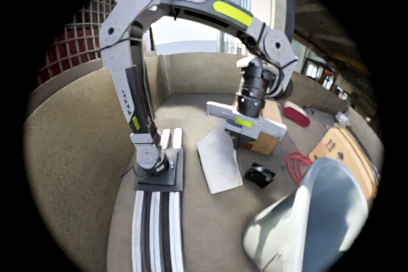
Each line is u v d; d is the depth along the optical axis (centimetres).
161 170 30.4
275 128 18.3
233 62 73.2
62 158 9.5
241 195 31.7
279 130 17.9
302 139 51.2
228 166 31.0
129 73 10.8
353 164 12.1
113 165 29.9
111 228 18.9
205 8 6.0
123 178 34.3
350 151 15.2
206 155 37.1
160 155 29.5
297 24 257.0
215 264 15.6
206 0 5.1
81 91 14.2
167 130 51.2
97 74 18.4
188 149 46.5
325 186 12.0
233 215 26.9
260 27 7.8
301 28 267.8
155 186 30.3
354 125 62.9
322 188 12.7
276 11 55.0
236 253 17.7
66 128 11.0
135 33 8.2
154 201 27.3
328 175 10.9
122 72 10.3
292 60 10.5
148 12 7.2
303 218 5.4
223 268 14.3
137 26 7.6
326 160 9.7
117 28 5.4
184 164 41.0
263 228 13.6
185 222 25.5
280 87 15.0
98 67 19.2
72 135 13.1
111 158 29.2
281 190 31.0
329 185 11.1
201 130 55.7
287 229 7.4
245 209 28.0
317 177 12.3
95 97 20.2
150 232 20.0
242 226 24.0
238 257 16.6
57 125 8.1
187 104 77.6
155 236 19.4
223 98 86.6
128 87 12.2
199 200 30.9
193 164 41.0
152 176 31.1
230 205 29.4
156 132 25.0
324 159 9.9
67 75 8.4
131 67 10.4
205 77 84.1
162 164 29.7
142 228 21.5
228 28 11.3
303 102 94.5
